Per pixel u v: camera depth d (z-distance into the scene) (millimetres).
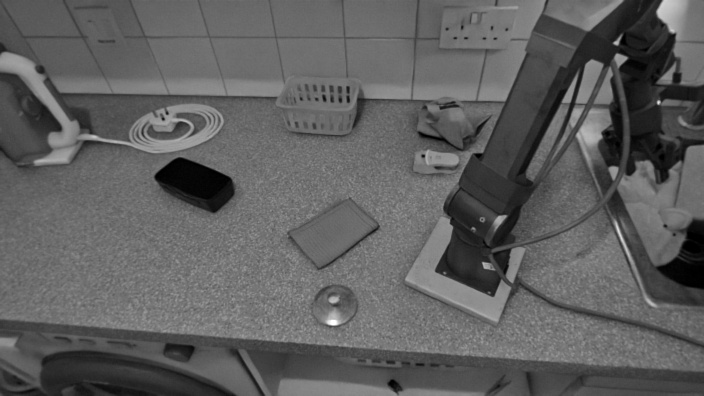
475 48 867
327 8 844
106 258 694
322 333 589
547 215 725
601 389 706
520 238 693
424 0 815
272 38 904
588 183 776
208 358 789
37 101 830
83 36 942
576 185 773
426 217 732
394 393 955
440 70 921
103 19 894
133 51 957
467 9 810
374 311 610
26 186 826
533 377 939
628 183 833
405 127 914
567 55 408
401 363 999
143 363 827
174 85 1016
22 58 751
